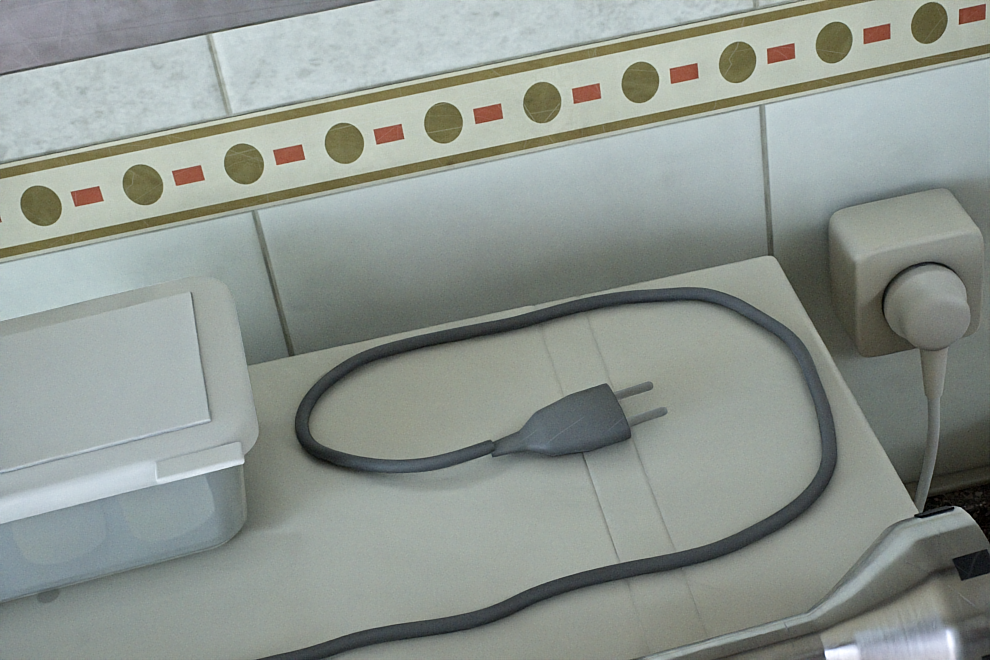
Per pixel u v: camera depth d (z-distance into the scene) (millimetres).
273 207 849
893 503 706
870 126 884
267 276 870
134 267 854
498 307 905
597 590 688
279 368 834
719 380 784
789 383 775
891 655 590
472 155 852
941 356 874
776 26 842
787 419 756
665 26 833
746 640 599
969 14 858
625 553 702
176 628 701
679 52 841
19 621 716
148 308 768
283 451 783
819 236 916
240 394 711
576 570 698
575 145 860
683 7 829
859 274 867
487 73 829
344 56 812
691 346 806
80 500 684
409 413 793
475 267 889
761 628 604
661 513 719
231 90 811
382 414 795
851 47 856
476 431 777
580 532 716
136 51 792
